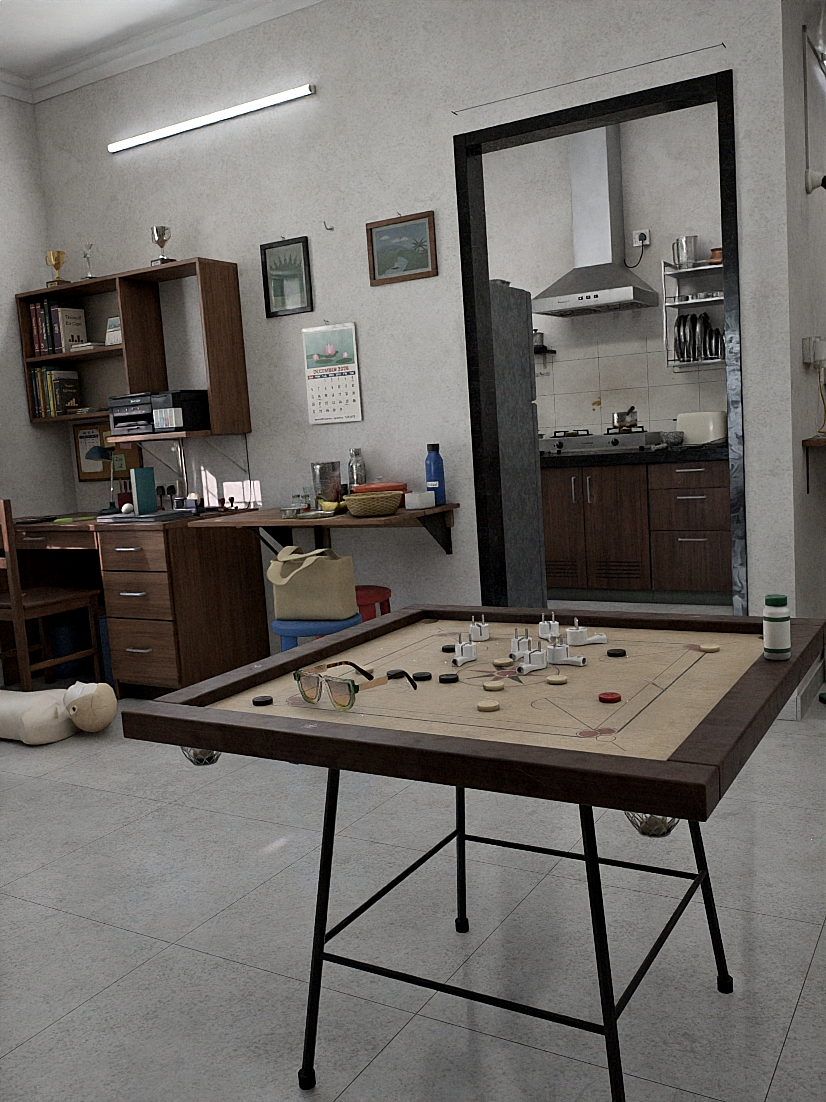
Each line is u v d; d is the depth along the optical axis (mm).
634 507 5354
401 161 3698
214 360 4044
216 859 2472
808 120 3326
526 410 4305
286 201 3990
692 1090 1507
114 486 4735
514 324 4194
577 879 2231
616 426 5566
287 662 1698
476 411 3677
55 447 4775
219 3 3917
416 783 2909
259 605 4305
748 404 3180
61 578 4759
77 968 1991
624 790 1054
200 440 4410
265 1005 1816
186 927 2132
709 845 2357
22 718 3488
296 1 3812
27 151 4623
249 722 1344
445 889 2227
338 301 3930
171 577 3860
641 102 3210
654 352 5746
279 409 4158
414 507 3599
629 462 5309
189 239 4279
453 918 2093
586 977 1835
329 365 3983
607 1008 1307
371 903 1690
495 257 6181
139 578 3927
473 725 1330
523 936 1999
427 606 2129
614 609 5319
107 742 3529
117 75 4358
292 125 3924
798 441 3230
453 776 1164
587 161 5546
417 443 3836
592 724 1299
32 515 4663
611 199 5550
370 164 3767
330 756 1256
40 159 4681
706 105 5410
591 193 5561
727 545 5126
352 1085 1575
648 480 5312
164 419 3999
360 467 3906
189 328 4351
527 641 1699
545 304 5563
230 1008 1814
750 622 1752
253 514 3929
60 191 4642
